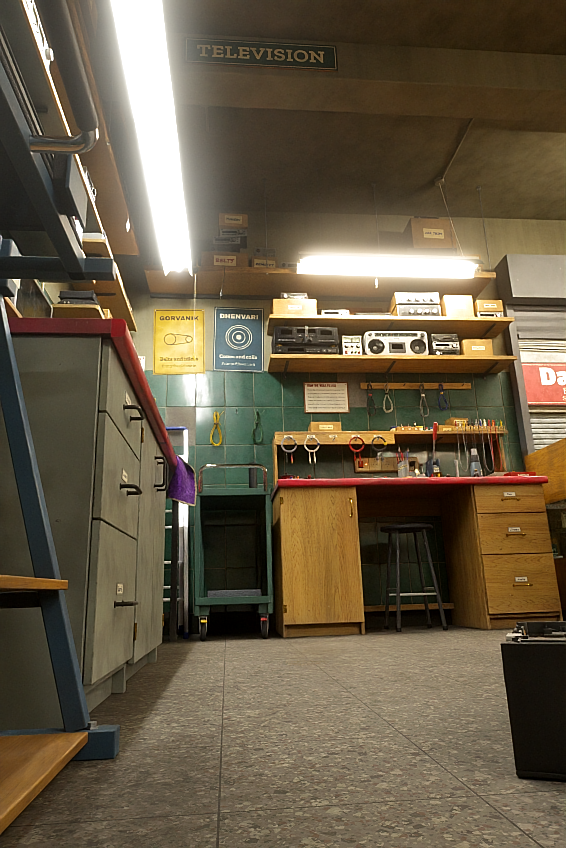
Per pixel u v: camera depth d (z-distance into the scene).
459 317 4.048
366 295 4.308
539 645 0.760
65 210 0.913
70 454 1.154
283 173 4.082
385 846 0.552
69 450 1.156
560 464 3.534
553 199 4.449
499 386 4.250
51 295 3.056
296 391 4.099
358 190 4.280
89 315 3.023
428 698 1.281
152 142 2.795
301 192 4.283
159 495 2.107
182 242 3.592
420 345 4.001
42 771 0.686
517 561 3.329
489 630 3.165
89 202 2.734
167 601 3.325
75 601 1.079
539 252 4.603
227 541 3.771
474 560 3.399
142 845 0.571
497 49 3.189
